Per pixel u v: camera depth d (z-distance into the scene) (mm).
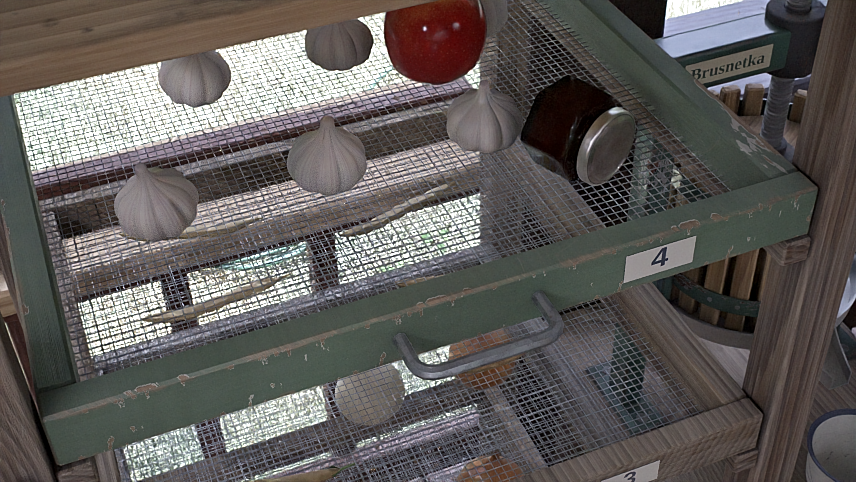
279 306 1303
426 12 845
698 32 1121
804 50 1133
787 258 761
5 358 561
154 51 481
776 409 868
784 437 898
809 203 737
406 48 858
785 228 744
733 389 894
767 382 864
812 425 1256
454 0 851
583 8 930
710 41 1107
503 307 684
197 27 482
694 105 810
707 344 1488
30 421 591
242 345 637
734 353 1474
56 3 496
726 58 1107
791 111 1311
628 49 877
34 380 622
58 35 475
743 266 1223
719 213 714
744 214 719
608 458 845
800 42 1125
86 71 474
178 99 872
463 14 850
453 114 814
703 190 1199
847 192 739
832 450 1302
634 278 714
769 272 821
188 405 633
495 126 804
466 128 805
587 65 914
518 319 696
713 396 897
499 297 677
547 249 692
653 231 703
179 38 482
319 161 773
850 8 665
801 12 1126
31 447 601
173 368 624
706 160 812
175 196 746
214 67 871
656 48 869
